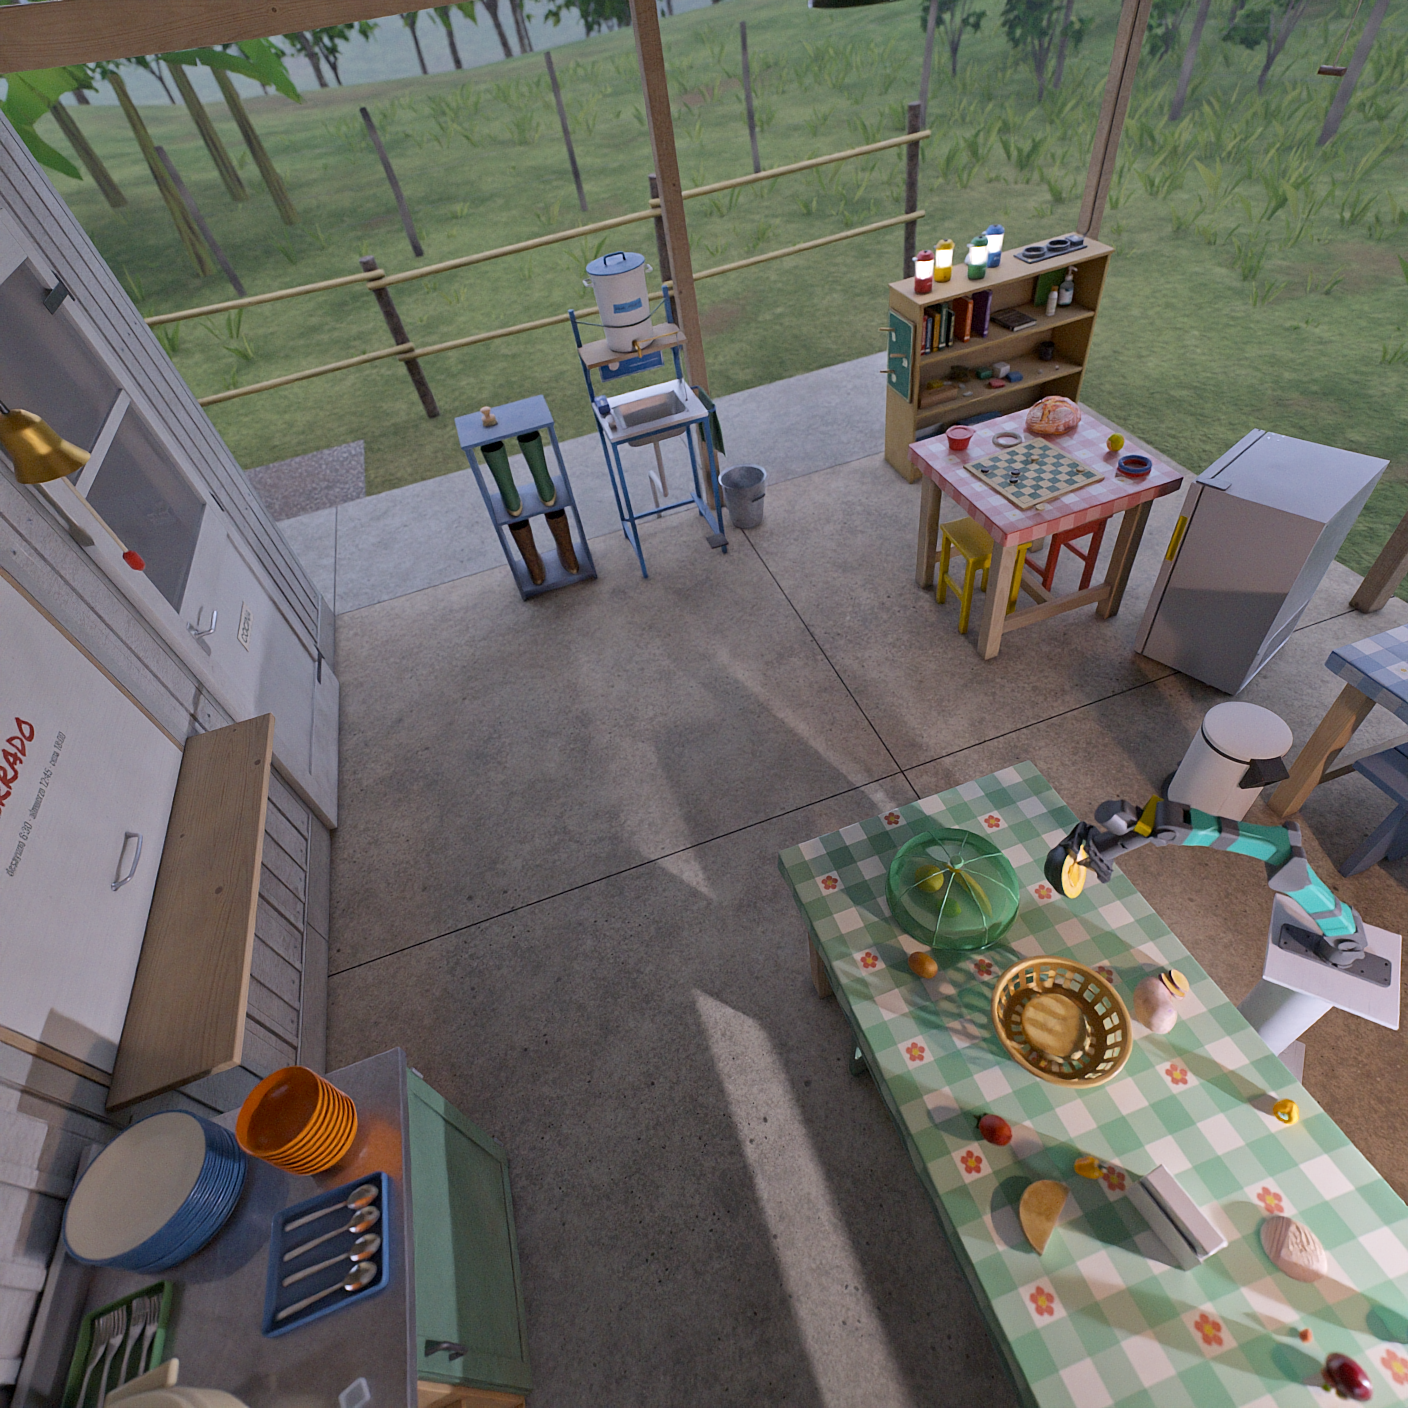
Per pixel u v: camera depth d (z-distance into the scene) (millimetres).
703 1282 2170
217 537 3209
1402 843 2635
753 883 2996
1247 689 3319
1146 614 3382
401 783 3579
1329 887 2699
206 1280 1536
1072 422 3428
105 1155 1576
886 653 3744
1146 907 1947
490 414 3812
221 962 1961
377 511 5290
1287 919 1858
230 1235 1581
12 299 2443
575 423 5794
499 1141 2305
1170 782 3039
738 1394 2008
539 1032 2707
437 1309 1616
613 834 3235
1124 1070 1706
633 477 5156
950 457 3446
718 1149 2388
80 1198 1530
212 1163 1551
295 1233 1564
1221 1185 1550
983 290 4136
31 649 1999
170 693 2559
